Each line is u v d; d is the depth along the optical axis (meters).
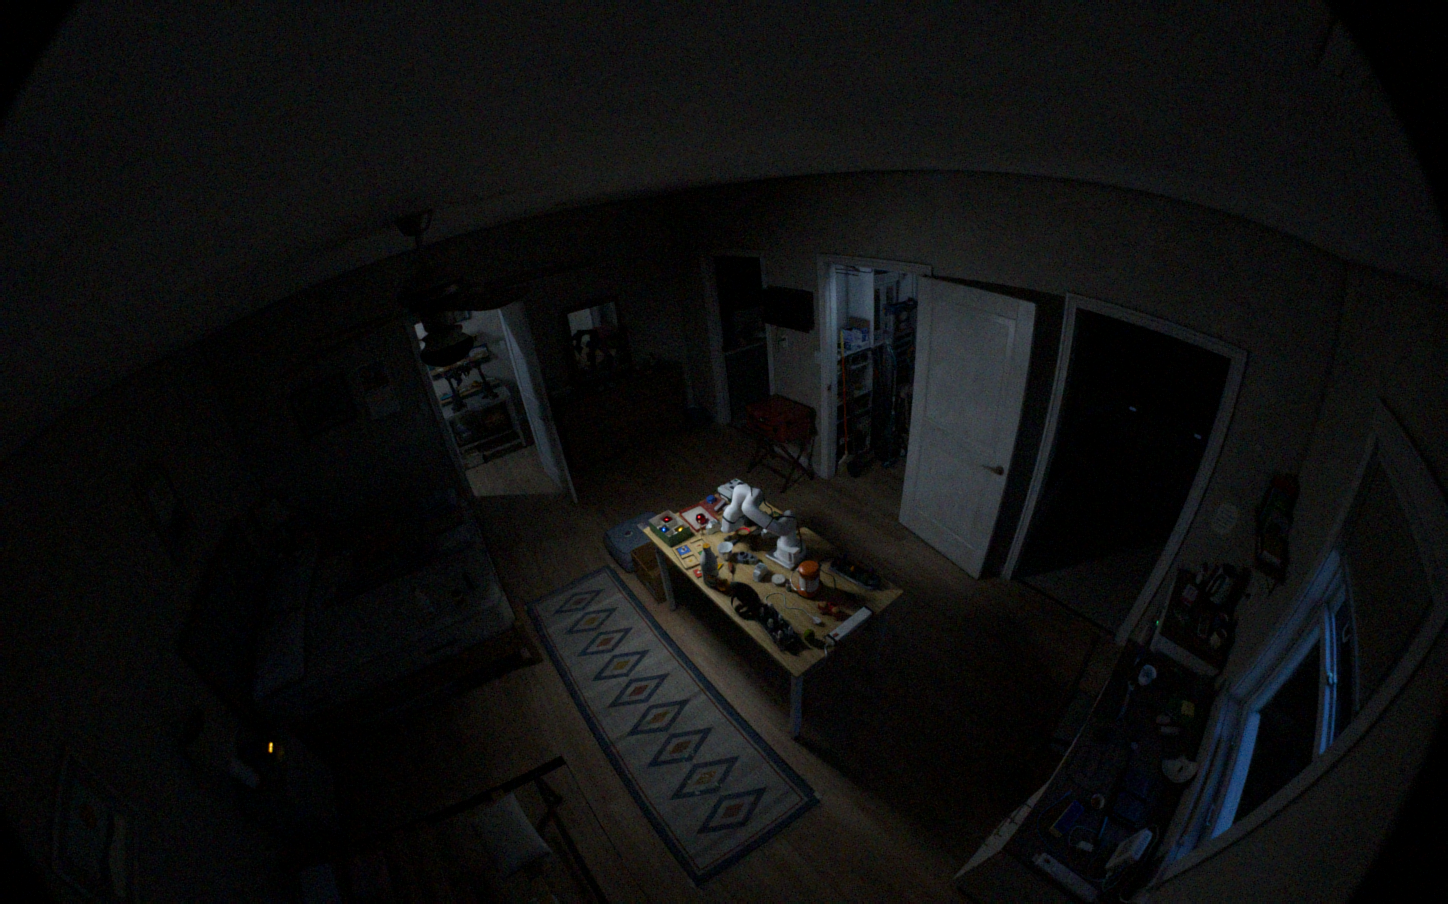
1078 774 1.188
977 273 2.444
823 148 1.461
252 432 3.215
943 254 2.584
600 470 5.156
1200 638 1.380
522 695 2.747
